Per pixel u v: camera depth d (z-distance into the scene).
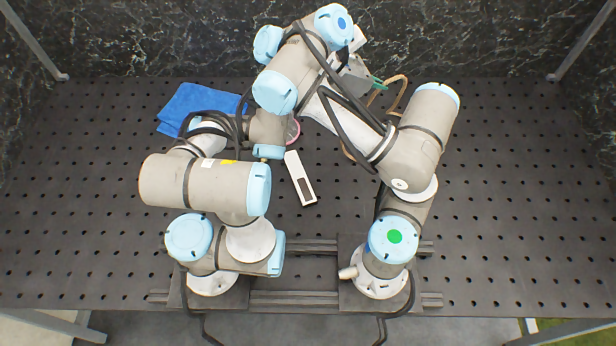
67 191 1.027
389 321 1.534
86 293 0.879
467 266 0.894
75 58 1.193
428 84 0.584
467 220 0.957
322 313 0.845
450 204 0.982
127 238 0.950
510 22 1.049
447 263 0.899
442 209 0.975
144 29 1.094
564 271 0.883
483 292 0.862
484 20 1.045
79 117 1.168
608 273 0.879
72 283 0.892
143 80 1.248
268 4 1.017
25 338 1.257
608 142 1.003
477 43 1.112
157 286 0.884
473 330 1.509
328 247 0.895
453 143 1.086
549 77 1.196
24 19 1.073
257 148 0.693
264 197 0.507
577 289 0.861
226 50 1.154
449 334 1.503
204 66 1.211
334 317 1.547
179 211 0.988
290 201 0.997
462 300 0.853
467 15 1.033
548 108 1.153
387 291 0.793
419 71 1.210
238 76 1.245
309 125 1.132
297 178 1.013
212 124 0.669
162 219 0.976
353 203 0.990
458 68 1.195
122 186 1.032
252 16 1.050
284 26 1.076
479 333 1.503
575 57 1.123
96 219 0.980
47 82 1.211
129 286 0.886
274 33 0.587
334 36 0.526
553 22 1.045
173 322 1.549
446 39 1.102
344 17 0.542
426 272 0.889
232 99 1.156
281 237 0.704
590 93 1.070
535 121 1.131
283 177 1.037
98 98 1.209
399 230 0.690
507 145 1.078
